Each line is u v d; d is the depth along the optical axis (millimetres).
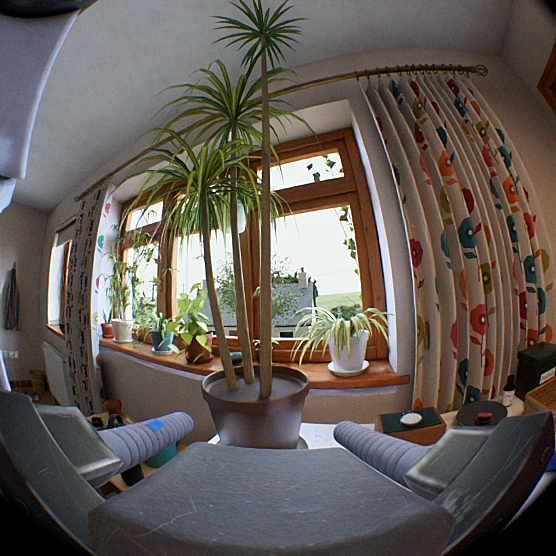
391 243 601
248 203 671
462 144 489
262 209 418
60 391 1128
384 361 660
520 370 246
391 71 605
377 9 522
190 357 821
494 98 487
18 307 1456
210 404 306
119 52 646
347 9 556
